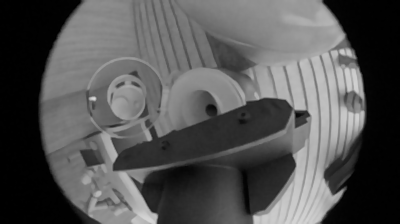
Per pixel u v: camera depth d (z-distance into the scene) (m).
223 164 0.060
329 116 0.208
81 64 0.692
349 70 0.135
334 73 0.176
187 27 0.311
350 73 0.138
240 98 0.104
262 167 0.057
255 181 0.053
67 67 0.560
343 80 0.156
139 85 0.118
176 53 0.347
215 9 0.059
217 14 0.062
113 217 1.672
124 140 1.609
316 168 0.239
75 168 1.431
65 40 0.313
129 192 0.938
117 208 1.221
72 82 0.819
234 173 0.059
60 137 0.796
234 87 0.104
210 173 0.057
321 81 0.197
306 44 0.053
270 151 0.053
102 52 0.758
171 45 0.349
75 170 1.412
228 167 0.061
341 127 0.181
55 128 0.740
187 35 0.318
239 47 0.101
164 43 0.356
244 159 0.057
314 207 0.237
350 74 0.139
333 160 0.201
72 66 0.610
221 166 0.061
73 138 0.992
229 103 0.107
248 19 0.055
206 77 0.110
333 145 0.200
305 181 0.256
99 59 0.825
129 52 1.015
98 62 0.859
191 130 0.058
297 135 0.064
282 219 0.314
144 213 1.007
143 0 0.350
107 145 0.884
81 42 0.468
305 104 0.240
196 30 0.303
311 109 0.225
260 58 0.117
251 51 0.098
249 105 0.051
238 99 0.103
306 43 0.052
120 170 0.061
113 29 0.581
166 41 0.351
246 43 0.083
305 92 0.227
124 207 1.319
